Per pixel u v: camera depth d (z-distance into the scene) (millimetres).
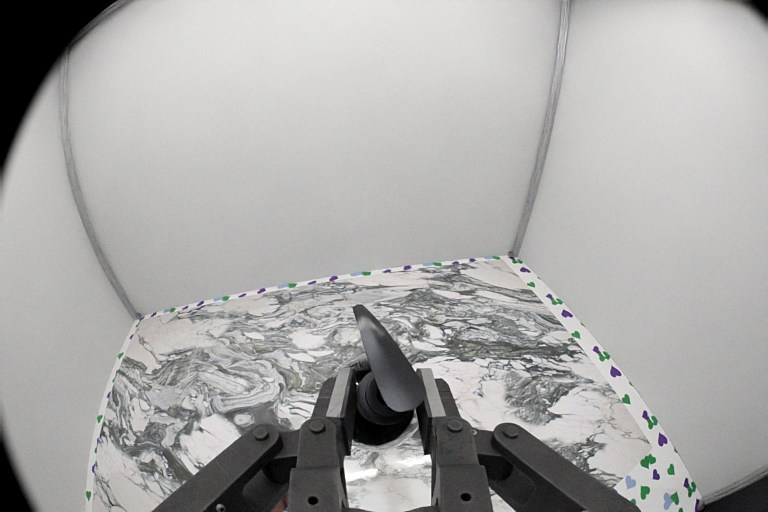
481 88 503
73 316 210
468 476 54
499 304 725
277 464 61
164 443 293
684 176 301
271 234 602
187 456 297
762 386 168
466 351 588
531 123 606
